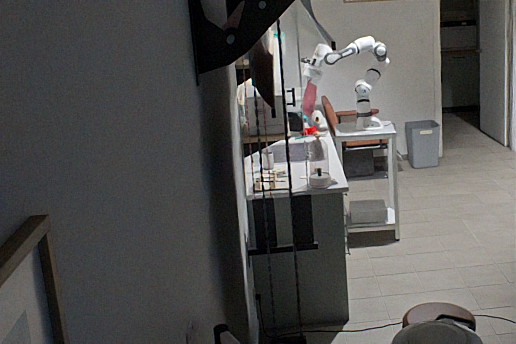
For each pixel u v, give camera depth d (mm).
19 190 616
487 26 8032
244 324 3130
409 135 7150
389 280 4713
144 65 1237
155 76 1340
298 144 5034
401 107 7349
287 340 2293
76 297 754
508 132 7746
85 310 783
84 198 811
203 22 1985
